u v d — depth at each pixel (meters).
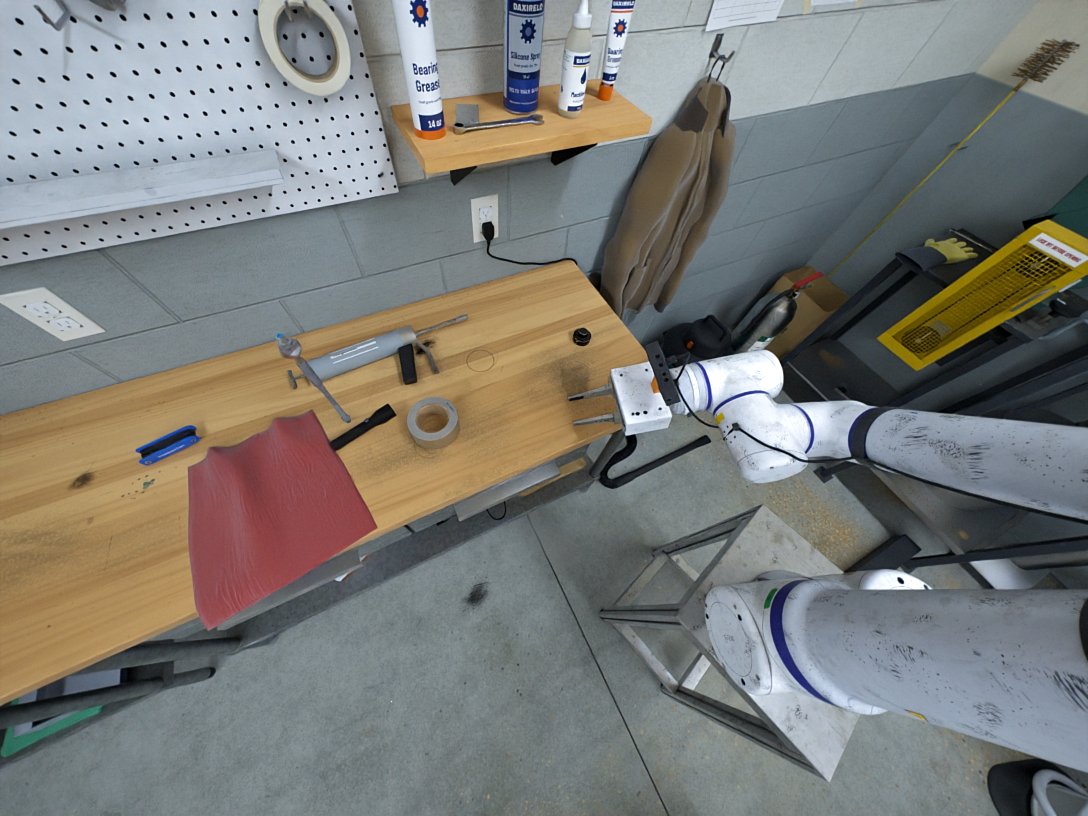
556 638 1.399
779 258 1.857
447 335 0.983
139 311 0.752
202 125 0.561
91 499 0.718
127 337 0.783
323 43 0.547
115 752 1.178
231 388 0.862
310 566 0.676
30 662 0.587
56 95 0.482
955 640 0.333
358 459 0.789
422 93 0.549
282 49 0.534
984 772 1.275
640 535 1.615
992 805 1.233
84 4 0.440
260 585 0.655
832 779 1.240
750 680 0.565
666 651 1.398
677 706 1.315
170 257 0.700
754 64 0.917
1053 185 1.280
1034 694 0.282
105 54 0.473
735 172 1.201
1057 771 1.276
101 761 1.166
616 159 0.960
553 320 1.034
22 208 0.483
